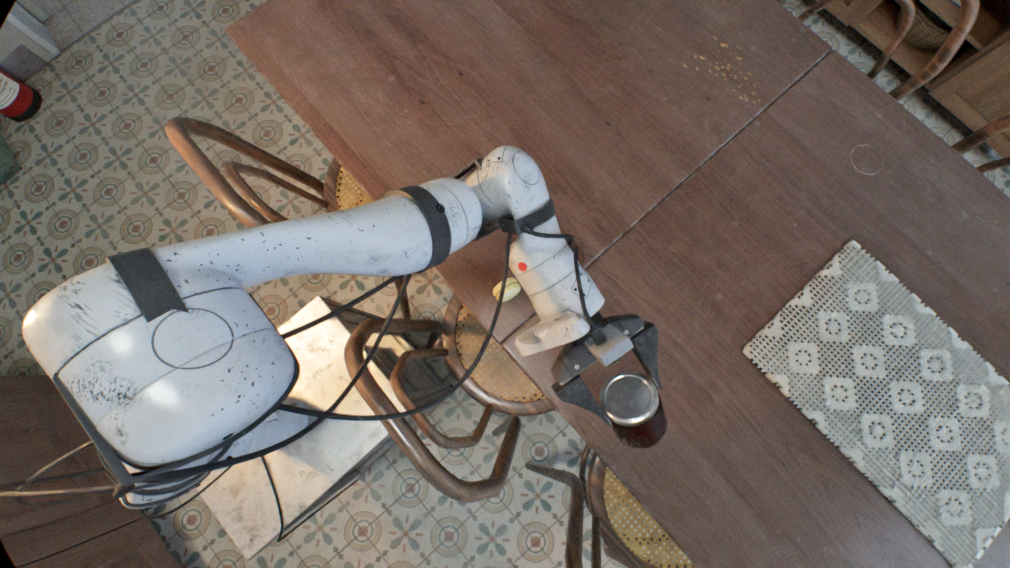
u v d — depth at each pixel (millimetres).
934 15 1527
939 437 653
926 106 1631
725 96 773
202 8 1696
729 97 773
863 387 667
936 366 671
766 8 814
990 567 614
